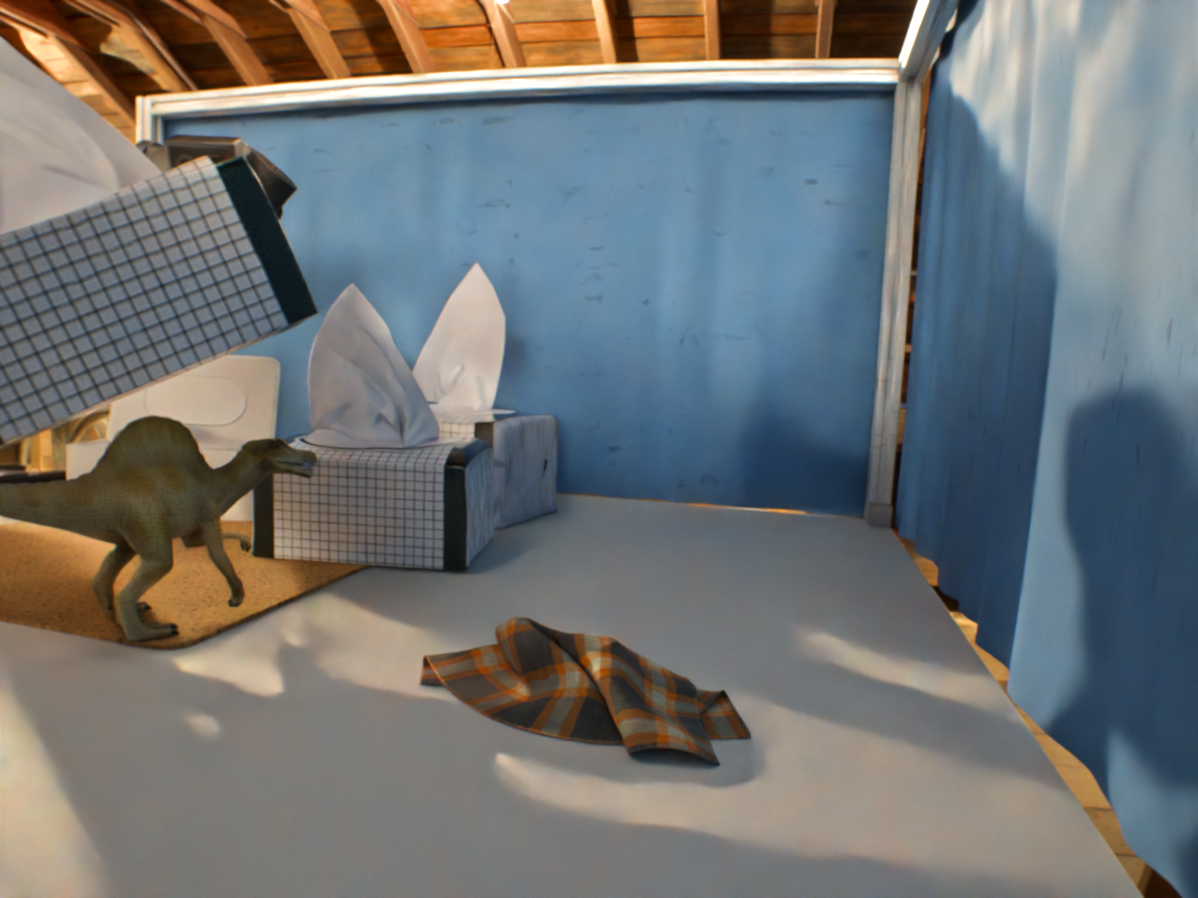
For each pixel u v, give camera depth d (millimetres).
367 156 1126
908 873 272
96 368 445
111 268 442
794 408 1049
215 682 407
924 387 872
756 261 1028
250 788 306
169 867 253
